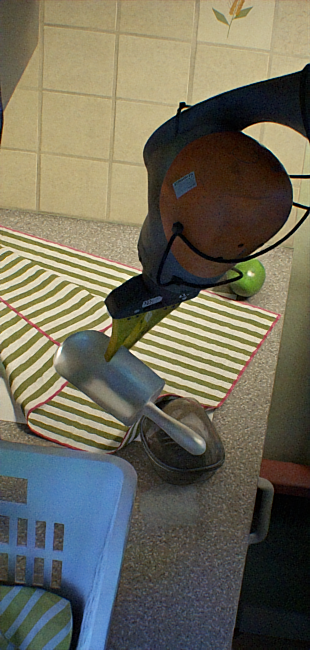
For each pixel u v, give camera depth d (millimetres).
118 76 2210
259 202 1472
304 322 2431
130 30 2161
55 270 2260
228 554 1826
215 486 1919
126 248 2317
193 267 1558
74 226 2356
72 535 1687
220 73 2181
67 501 1666
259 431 2006
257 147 1507
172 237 1509
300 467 2591
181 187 1491
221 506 1891
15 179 2350
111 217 2366
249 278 2193
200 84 2197
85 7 2149
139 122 2253
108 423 1999
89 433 1981
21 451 1643
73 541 1691
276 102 1512
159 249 1567
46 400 2017
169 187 1505
